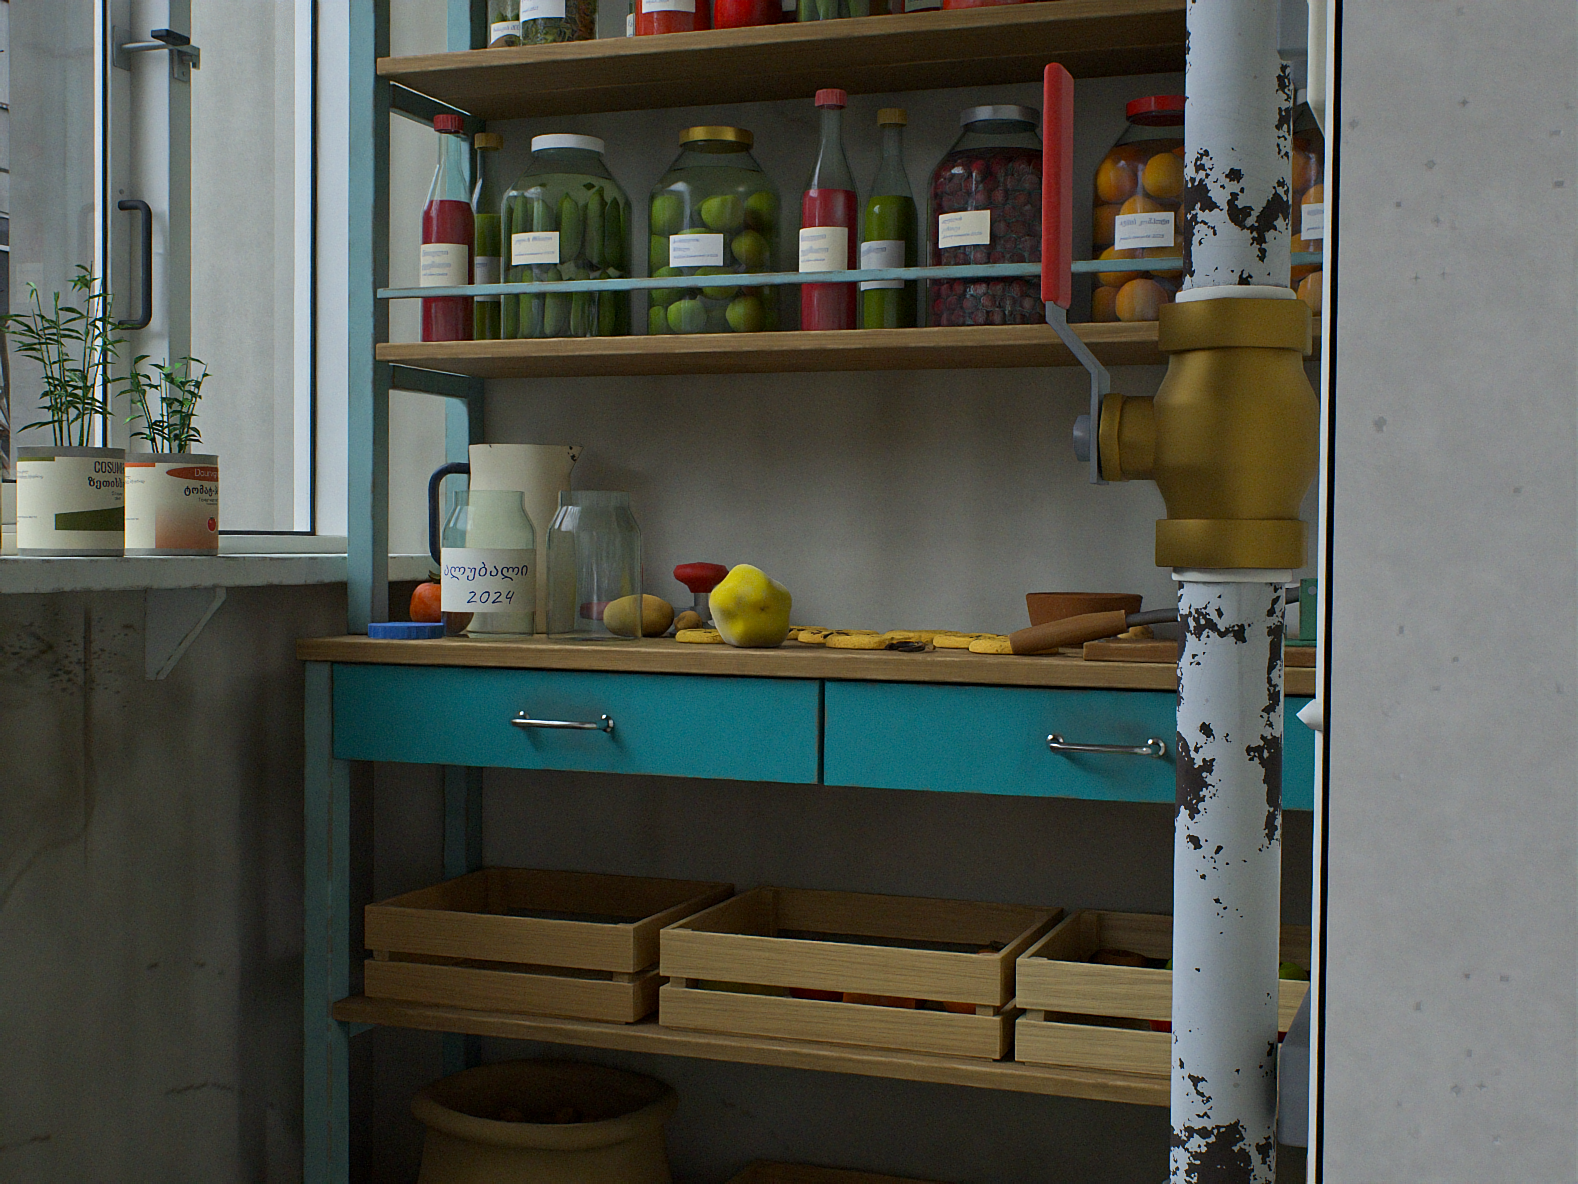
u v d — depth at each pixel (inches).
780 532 93.11
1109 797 74.40
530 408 97.38
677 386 94.71
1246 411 19.06
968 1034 77.50
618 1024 82.75
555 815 97.45
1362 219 10.08
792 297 92.63
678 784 95.18
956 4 80.40
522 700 82.66
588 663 81.13
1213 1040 19.57
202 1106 88.06
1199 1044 19.67
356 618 89.14
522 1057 98.38
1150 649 73.63
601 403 96.08
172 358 85.95
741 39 82.30
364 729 85.27
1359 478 10.11
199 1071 87.81
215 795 88.54
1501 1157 9.96
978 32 79.79
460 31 96.39
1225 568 19.37
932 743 76.69
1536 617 9.84
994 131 85.20
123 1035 82.93
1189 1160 19.76
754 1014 80.53
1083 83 87.77
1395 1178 10.13
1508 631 9.89
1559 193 9.76
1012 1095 89.96
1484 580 9.92
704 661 79.39
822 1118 93.09
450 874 97.68
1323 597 12.86
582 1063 95.27
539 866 97.81
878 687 77.38
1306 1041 19.42
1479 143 9.88
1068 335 20.11
